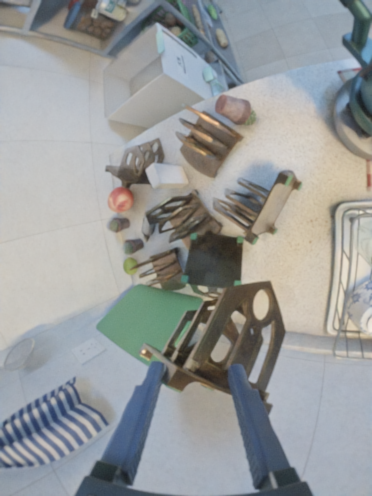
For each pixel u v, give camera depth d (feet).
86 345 1.408
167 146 1.541
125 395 0.918
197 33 1.667
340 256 0.943
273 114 0.991
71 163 1.723
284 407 0.692
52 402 0.638
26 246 1.352
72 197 1.759
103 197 2.083
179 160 1.503
